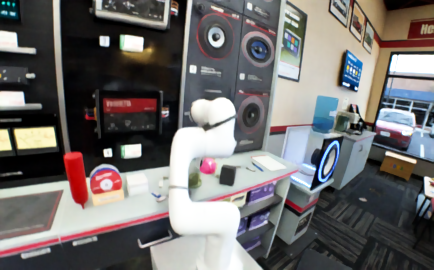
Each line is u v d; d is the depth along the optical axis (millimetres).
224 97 1063
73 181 496
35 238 408
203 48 898
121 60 702
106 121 689
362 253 1448
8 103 504
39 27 508
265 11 1050
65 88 609
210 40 912
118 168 820
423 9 2872
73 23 563
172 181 420
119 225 550
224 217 402
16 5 446
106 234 546
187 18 794
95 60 644
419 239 1444
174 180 417
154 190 744
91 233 500
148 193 717
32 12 484
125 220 560
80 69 622
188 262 540
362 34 2776
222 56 975
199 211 399
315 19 1843
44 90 569
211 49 923
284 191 1233
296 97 1993
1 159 532
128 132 760
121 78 723
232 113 493
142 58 749
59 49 554
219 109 483
